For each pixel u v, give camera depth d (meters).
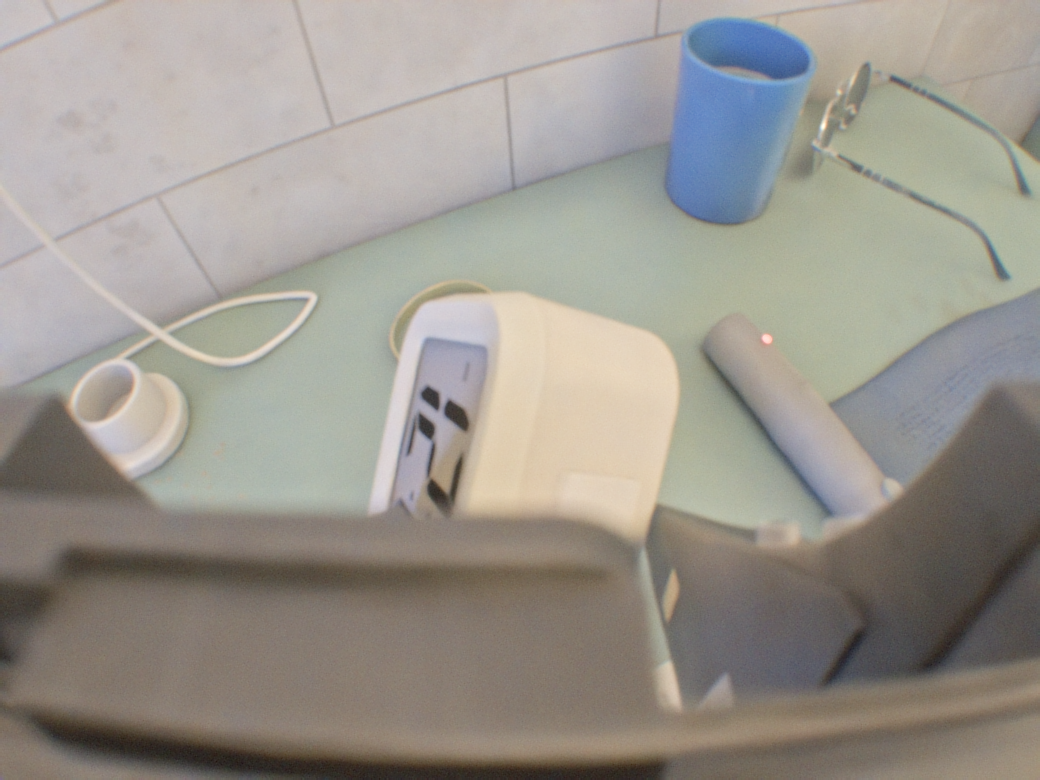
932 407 0.287
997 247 0.350
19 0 0.195
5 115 0.225
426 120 0.331
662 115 0.398
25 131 0.236
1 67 0.210
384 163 0.342
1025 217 0.364
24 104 0.227
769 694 0.076
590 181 0.394
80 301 0.319
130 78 0.243
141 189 0.288
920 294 0.331
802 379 0.275
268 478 0.294
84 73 0.231
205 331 0.347
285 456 0.300
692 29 0.311
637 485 0.130
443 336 0.153
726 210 0.355
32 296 0.301
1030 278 0.335
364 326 0.340
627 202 0.382
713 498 0.275
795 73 0.315
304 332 0.341
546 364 0.119
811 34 0.386
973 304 0.326
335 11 0.262
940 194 0.377
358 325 0.341
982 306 0.324
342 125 0.312
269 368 0.329
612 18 0.324
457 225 0.379
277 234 0.349
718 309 0.332
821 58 0.408
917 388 0.293
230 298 0.359
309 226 0.354
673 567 0.123
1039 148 0.617
